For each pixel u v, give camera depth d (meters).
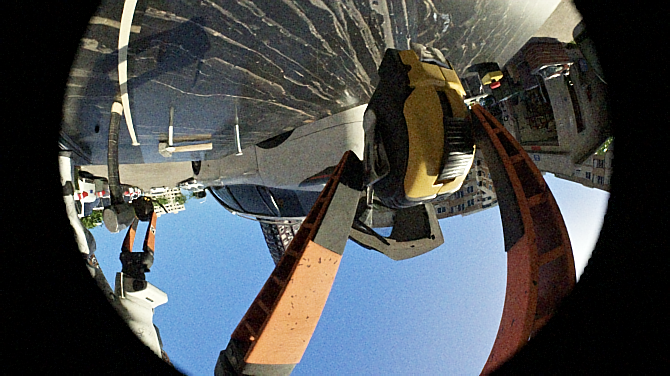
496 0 0.089
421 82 0.050
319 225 0.059
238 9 0.117
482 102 1.769
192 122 0.353
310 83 0.365
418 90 0.051
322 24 0.187
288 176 1.239
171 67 0.141
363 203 2.069
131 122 0.174
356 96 0.515
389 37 0.235
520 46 0.183
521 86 1.601
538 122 2.939
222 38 0.150
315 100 0.479
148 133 0.269
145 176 4.543
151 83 0.136
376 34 0.225
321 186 1.208
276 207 1.536
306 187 1.254
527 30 0.110
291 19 0.164
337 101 0.528
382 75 0.069
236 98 0.329
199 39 0.129
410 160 0.052
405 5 0.156
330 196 0.070
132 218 0.111
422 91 0.051
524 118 3.387
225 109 0.362
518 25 0.115
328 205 0.067
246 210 1.969
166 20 0.068
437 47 0.270
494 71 0.320
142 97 0.144
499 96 2.278
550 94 1.279
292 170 1.216
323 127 1.098
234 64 0.215
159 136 0.326
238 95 0.320
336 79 0.373
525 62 1.110
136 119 0.179
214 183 1.942
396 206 0.066
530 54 0.851
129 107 0.134
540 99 2.750
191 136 0.449
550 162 1.616
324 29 0.199
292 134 1.216
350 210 0.075
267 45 0.201
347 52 0.270
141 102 0.152
